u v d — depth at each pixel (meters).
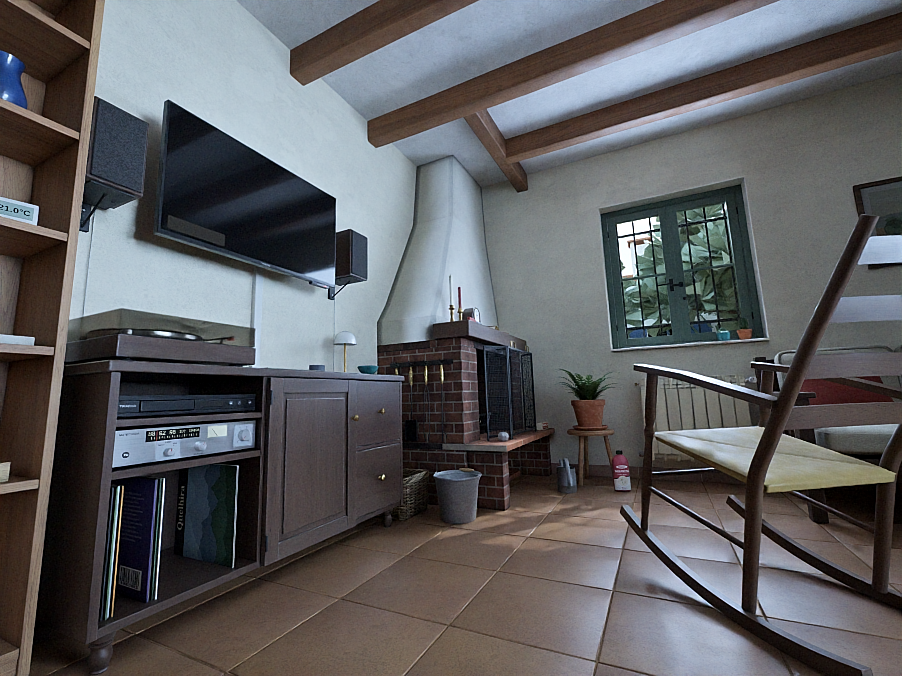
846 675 0.875
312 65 2.275
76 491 1.055
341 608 1.285
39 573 1.005
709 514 2.131
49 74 1.297
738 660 0.984
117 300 1.471
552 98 2.805
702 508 2.242
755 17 2.237
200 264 1.758
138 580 1.125
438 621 1.194
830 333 2.666
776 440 1.055
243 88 2.042
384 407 2.068
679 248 3.237
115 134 1.314
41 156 1.236
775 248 2.854
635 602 1.268
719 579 1.404
